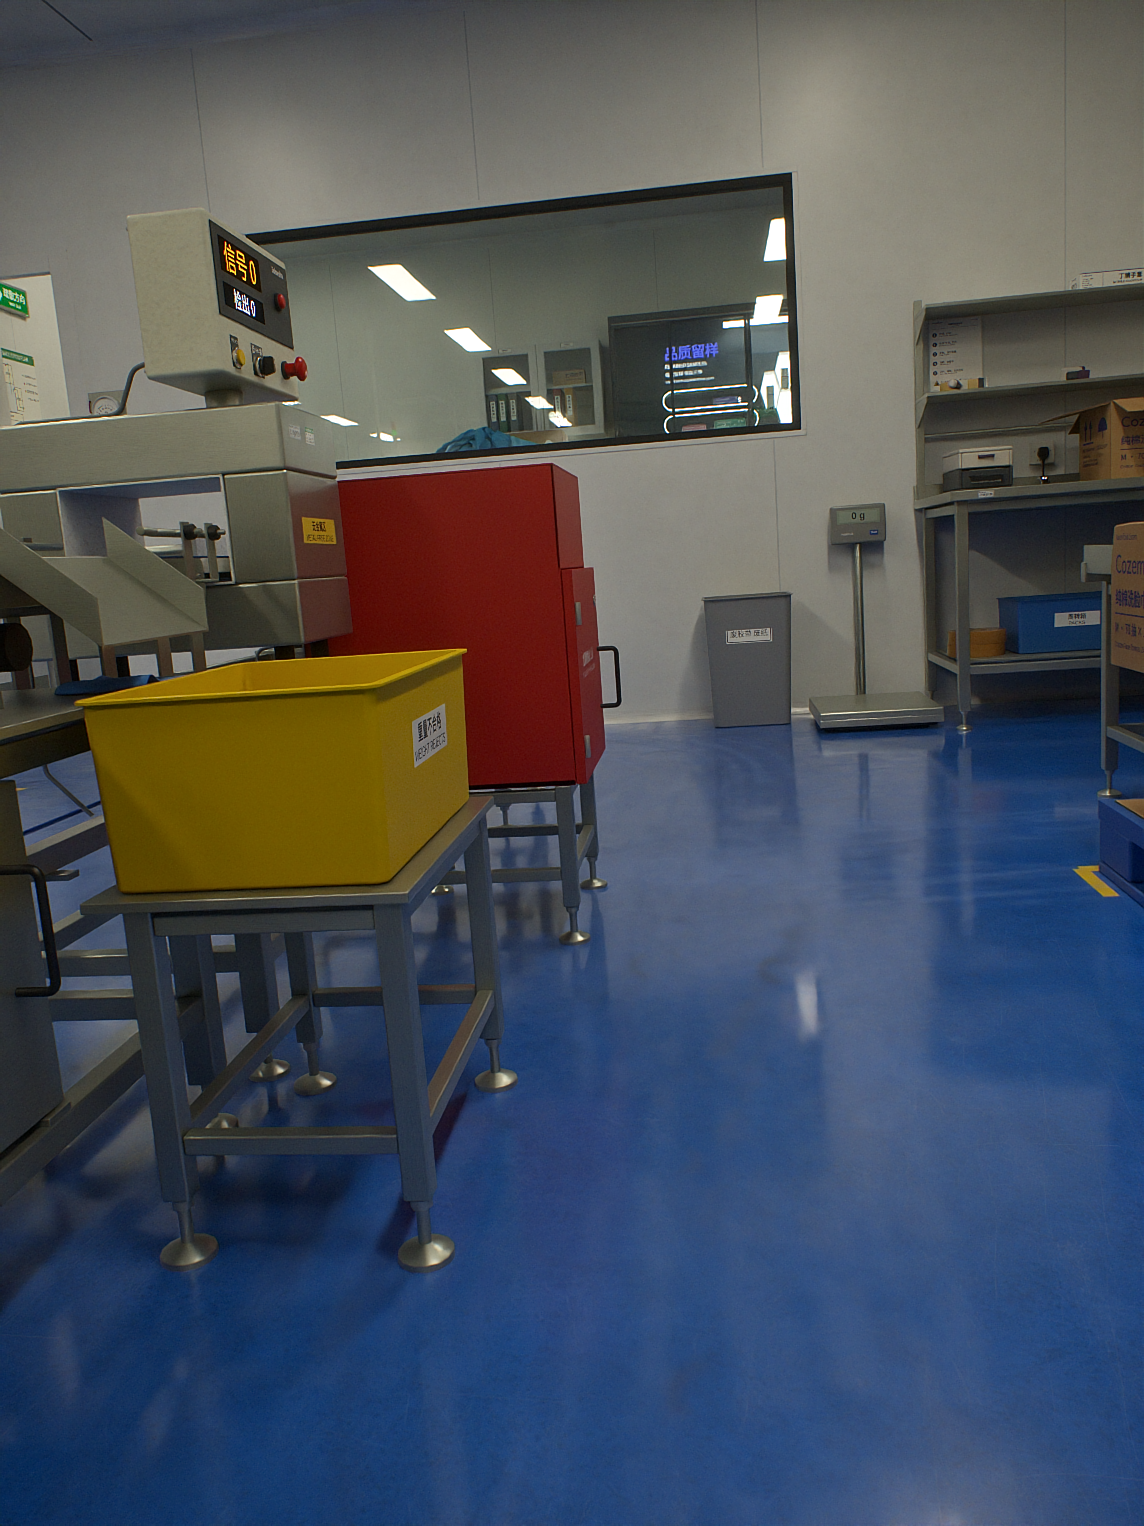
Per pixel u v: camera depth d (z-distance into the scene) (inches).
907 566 192.16
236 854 46.09
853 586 193.74
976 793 126.84
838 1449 36.37
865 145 181.80
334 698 44.30
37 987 43.95
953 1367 39.58
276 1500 35.97
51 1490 37.04
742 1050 65.93
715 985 76.14
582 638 86.40
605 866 107.80
